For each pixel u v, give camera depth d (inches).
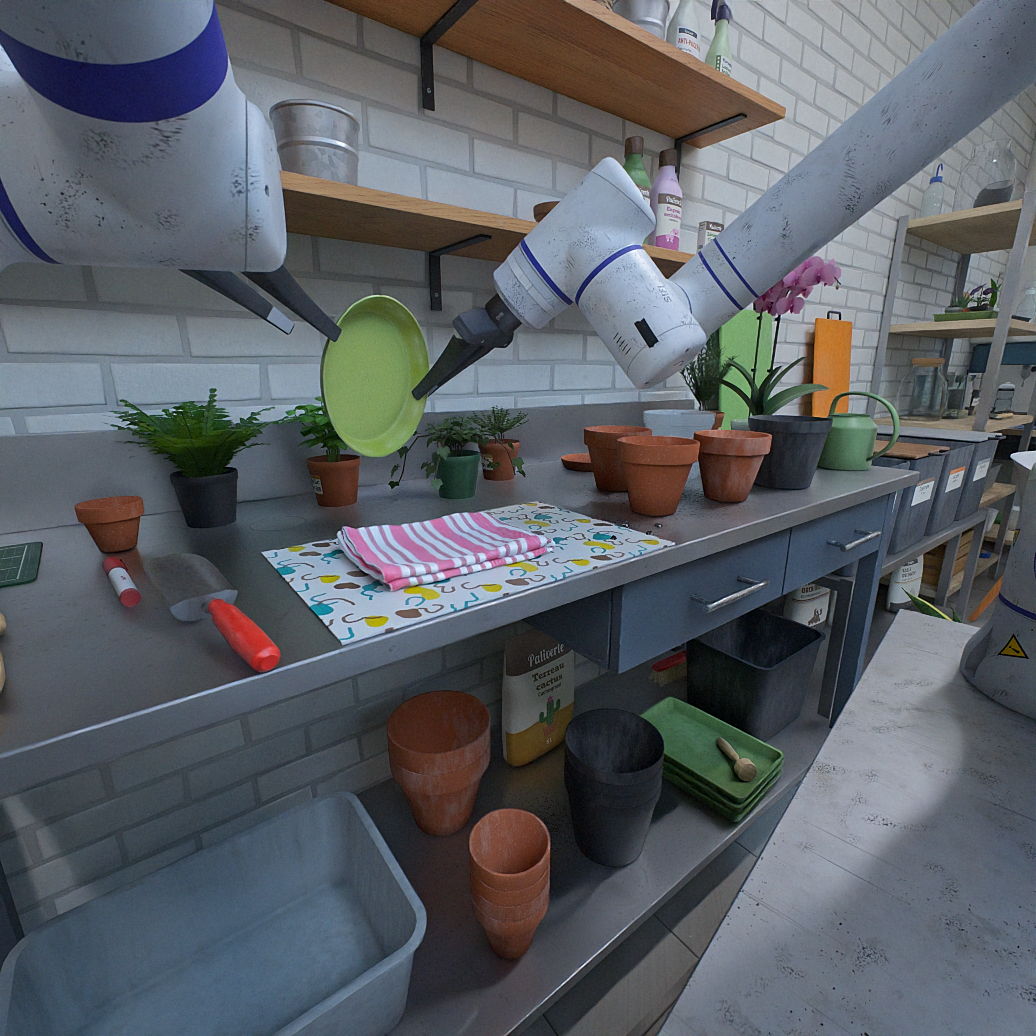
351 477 36.48
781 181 25.38
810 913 15.53
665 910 44.90
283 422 35.34
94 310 31.62
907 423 94.65
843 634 58.22
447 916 37.20
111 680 16.18
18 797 34.29
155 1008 31.76
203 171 11.83
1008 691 24.79
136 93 9.91
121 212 12.30
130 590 21.10
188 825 41.09
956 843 17.82
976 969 14.08
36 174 11.56
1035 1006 13.26
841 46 70.83
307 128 30.15
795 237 25.24
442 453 35.05
